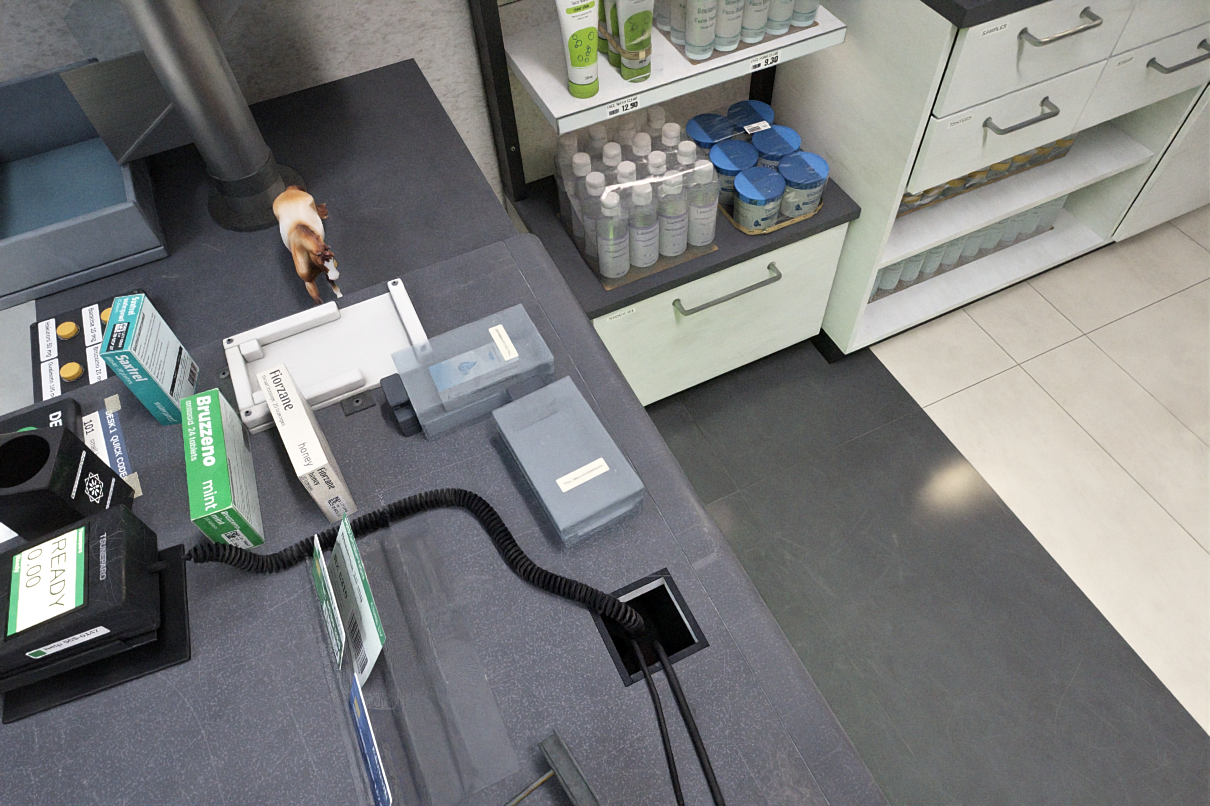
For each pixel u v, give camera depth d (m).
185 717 0.561
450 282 0.797
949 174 1.489
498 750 0.540
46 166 1.188
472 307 0.776
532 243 0.826
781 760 0.529
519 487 0.657
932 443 1.830
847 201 1.622
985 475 1.776
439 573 0.616
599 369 0.725
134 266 1.085
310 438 0.602
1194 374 1.910
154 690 0.573
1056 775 1.422
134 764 0.545
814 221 1.592
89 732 0.558
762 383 1.949
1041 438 1.825
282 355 0.740
